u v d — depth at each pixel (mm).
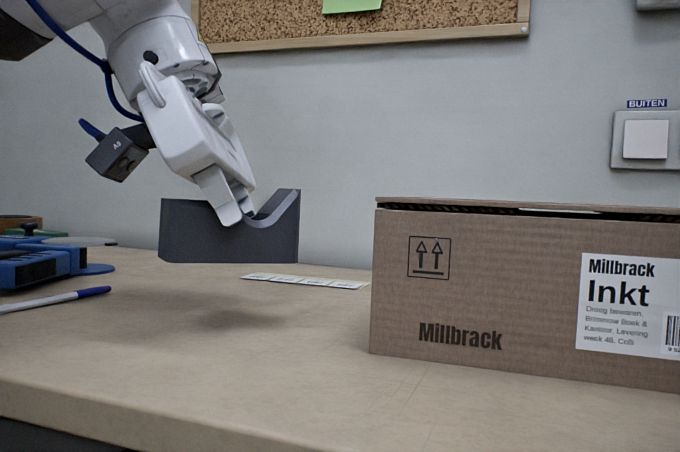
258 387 357
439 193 878
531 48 818
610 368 387
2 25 399
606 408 344
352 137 925
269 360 413
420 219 422
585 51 793
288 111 964
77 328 482
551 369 399
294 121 961
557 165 814
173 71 476
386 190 909
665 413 340
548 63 811
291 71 958
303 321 539
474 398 352
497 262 406
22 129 1190
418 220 422
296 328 511
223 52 989
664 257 373
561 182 813
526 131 827
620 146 775
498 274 406
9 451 630
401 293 430
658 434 309
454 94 861
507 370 408
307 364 408
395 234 428
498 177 845
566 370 396
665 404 355
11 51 421
